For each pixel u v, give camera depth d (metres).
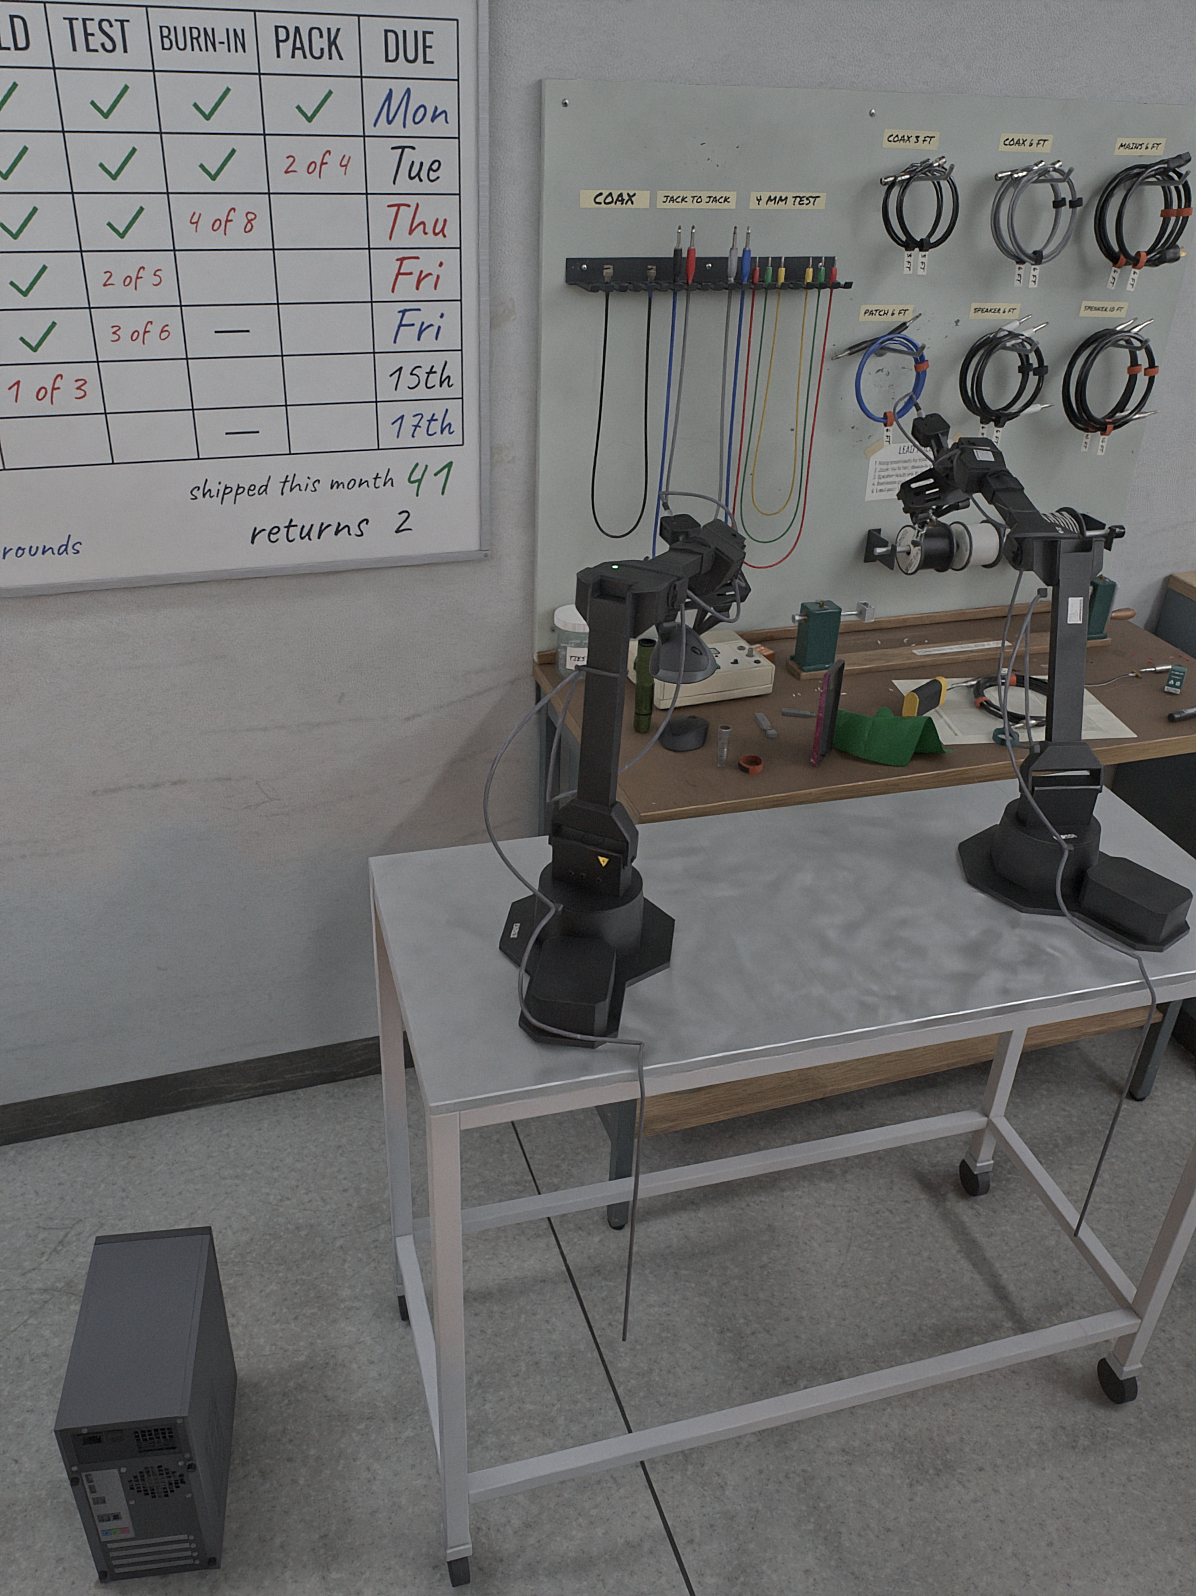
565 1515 1.836
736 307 2.027
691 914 1.588
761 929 1.567
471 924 1.553
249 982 2.402
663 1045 1.377
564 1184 2.377
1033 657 2.335
